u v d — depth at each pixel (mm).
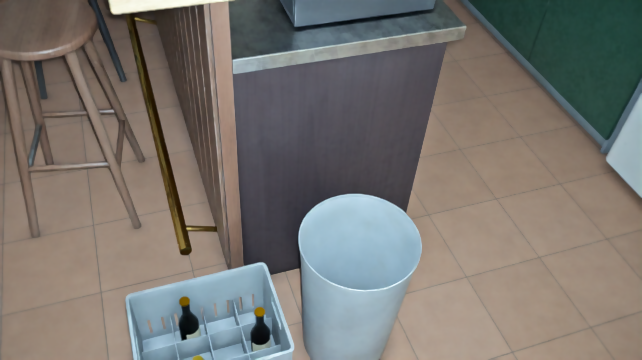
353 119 1673
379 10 1544
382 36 1501
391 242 1724
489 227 2277
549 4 2708
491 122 2719
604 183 2481
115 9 1174
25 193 2000
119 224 2185
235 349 1858
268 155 1661
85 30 1730
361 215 1715
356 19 1551
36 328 1877
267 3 1582
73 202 2246
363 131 1720
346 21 1542
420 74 1638
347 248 1813
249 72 1445
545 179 2478
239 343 1873
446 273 2115
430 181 2432
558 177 2491
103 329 1887
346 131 1697
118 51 2939
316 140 1682
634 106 2324
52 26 1740
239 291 1848
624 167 2428
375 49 1512
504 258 2176
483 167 2507
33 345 1837
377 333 1650
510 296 2062
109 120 2580
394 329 1946
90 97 1825
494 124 2710
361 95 1619
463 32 1570
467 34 3233
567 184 2465
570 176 2499
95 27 1764
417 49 1571
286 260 2035
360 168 1829
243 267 1778
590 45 2521
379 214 1692
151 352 1743
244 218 1812
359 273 1885
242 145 1602
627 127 2372
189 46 1716
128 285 2005
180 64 2114
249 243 1904
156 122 2301
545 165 2538
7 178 2311
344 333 1620
